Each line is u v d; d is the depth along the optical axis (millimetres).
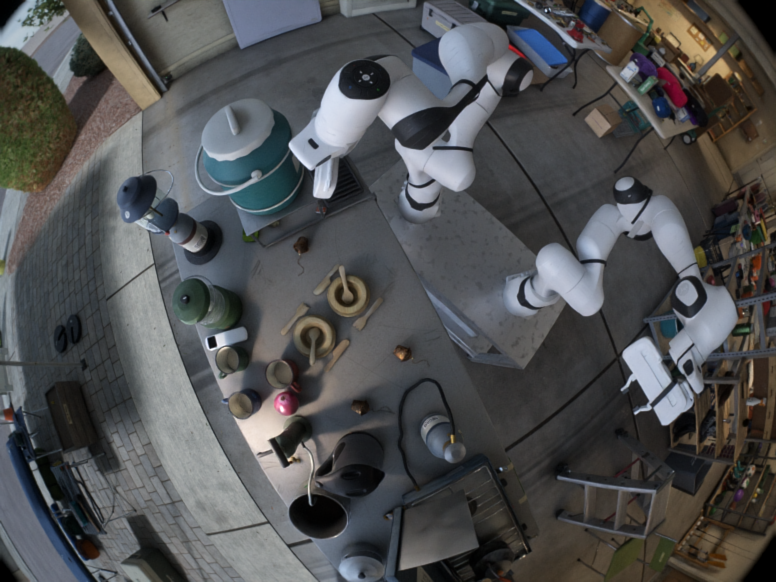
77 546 856
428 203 943
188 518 1333
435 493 730
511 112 1953
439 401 858
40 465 1035
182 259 898
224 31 1785
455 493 686
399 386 862
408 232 1070
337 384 855
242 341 863
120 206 492
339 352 865
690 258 420
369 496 795
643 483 886
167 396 1489
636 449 1225
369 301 901
